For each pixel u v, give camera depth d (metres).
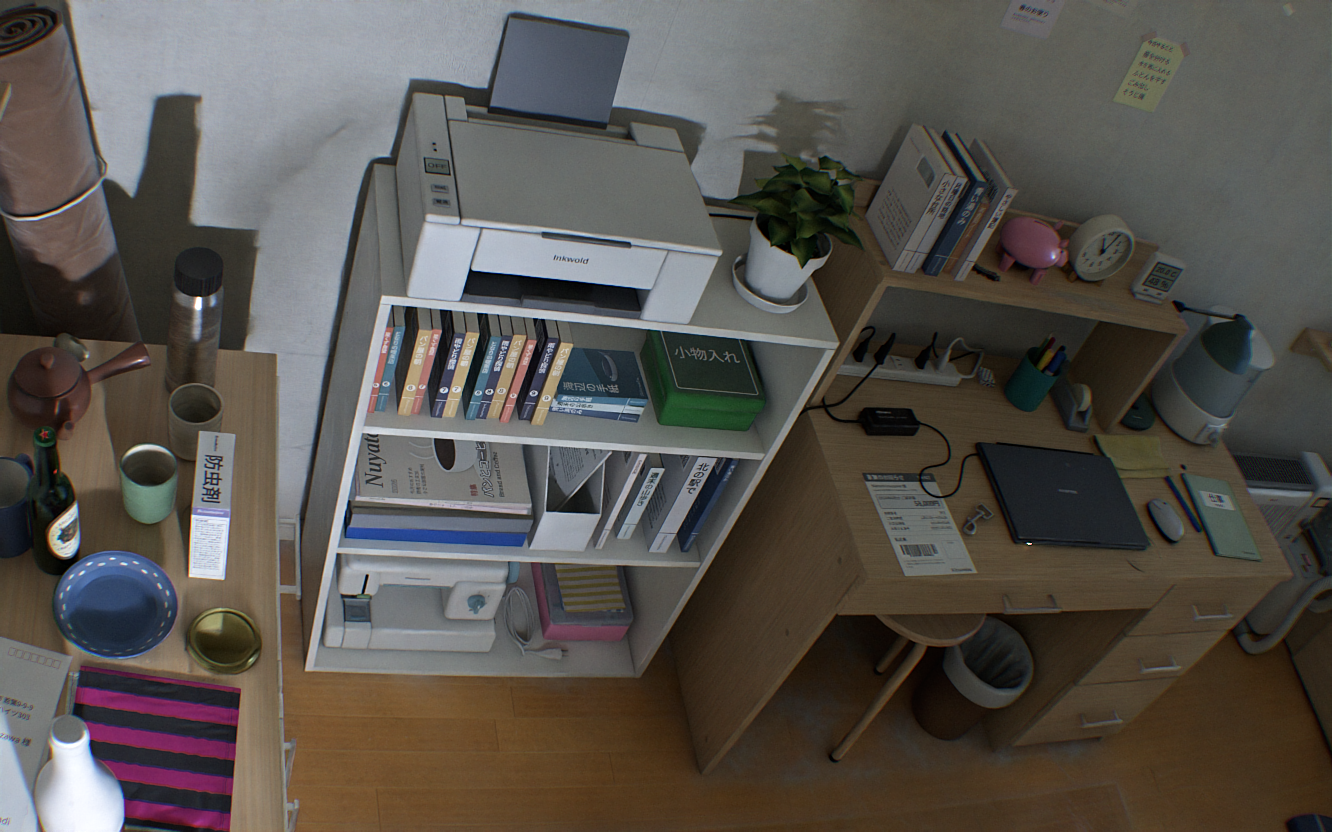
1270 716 2.837
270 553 1.388
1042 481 2.033
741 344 2.000
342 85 1.679
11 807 1.080
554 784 2.224
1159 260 1.968
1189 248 2.176
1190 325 2.360
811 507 1.990
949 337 2.278
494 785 2.190
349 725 2.195
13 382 1.366
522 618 2.449
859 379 2.116
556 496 2.090
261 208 1.822
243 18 1.566
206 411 1.451
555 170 1.614
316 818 2.047
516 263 1.555
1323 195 2.103
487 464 2.048
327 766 2.124
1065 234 2.046
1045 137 1.921
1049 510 1.985
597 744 2.309
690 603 2.438
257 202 1.812
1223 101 1.891
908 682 2.612
